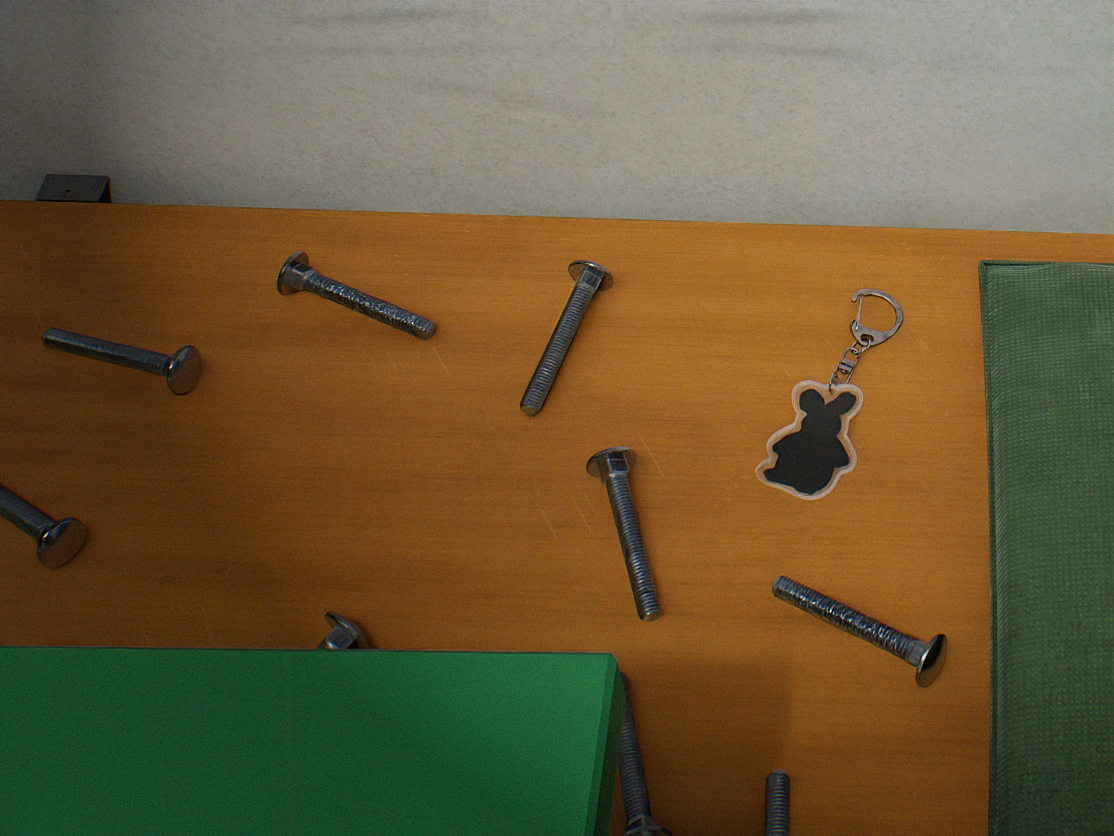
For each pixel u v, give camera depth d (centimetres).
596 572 84.9
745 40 92.0
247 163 99.6
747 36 91.8
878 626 81.6
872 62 92.6
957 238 97.5
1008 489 83.9
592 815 39.0
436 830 38.7
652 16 91.2
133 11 92.6
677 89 94.5
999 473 85.3
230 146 98.8
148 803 39.2
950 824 77.2
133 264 96.8
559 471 88.4
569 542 86.0
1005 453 85.3
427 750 39.9
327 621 82.3
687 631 83.0
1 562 85.5
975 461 88.6
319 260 96.8
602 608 83.8
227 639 82.9
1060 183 97.8
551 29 92.1
